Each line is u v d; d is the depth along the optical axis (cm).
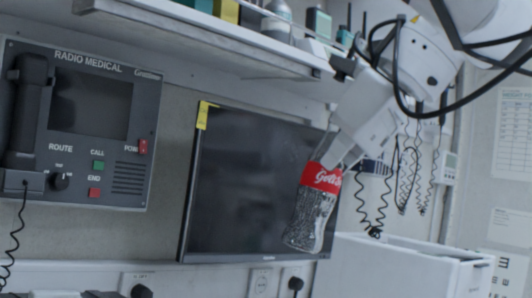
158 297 111.9
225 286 121.2
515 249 174.6
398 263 112.6
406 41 53.5
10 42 86.0
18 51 86.7
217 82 119.1
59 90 90.5
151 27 79.6
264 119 104.2
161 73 100.6
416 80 52.4
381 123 55.3
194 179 97.0
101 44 104.3
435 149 180.3
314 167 61.0
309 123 135.1
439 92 53.0
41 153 90.1
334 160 58.1
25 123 84.2
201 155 97.0
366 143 56.7
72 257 106.9
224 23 83.4
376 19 124.3
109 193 96.9
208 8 84.6
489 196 188.0
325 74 101.5
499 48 41.9
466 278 103.9
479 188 192.6
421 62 51.9
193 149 97.9
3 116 86.5
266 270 125.8
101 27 95.3
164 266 111.8
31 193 84.3
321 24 112.2
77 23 94.9
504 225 180.2
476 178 194.3
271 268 126.9
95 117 94.1
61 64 90.4
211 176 98.5
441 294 101.4
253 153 103.4
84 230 107.7
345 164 63.3
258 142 103.8
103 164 95.3
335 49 110.1
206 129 96.9
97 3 74.1
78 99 92.3
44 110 89.7
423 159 175.3
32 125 84.8
